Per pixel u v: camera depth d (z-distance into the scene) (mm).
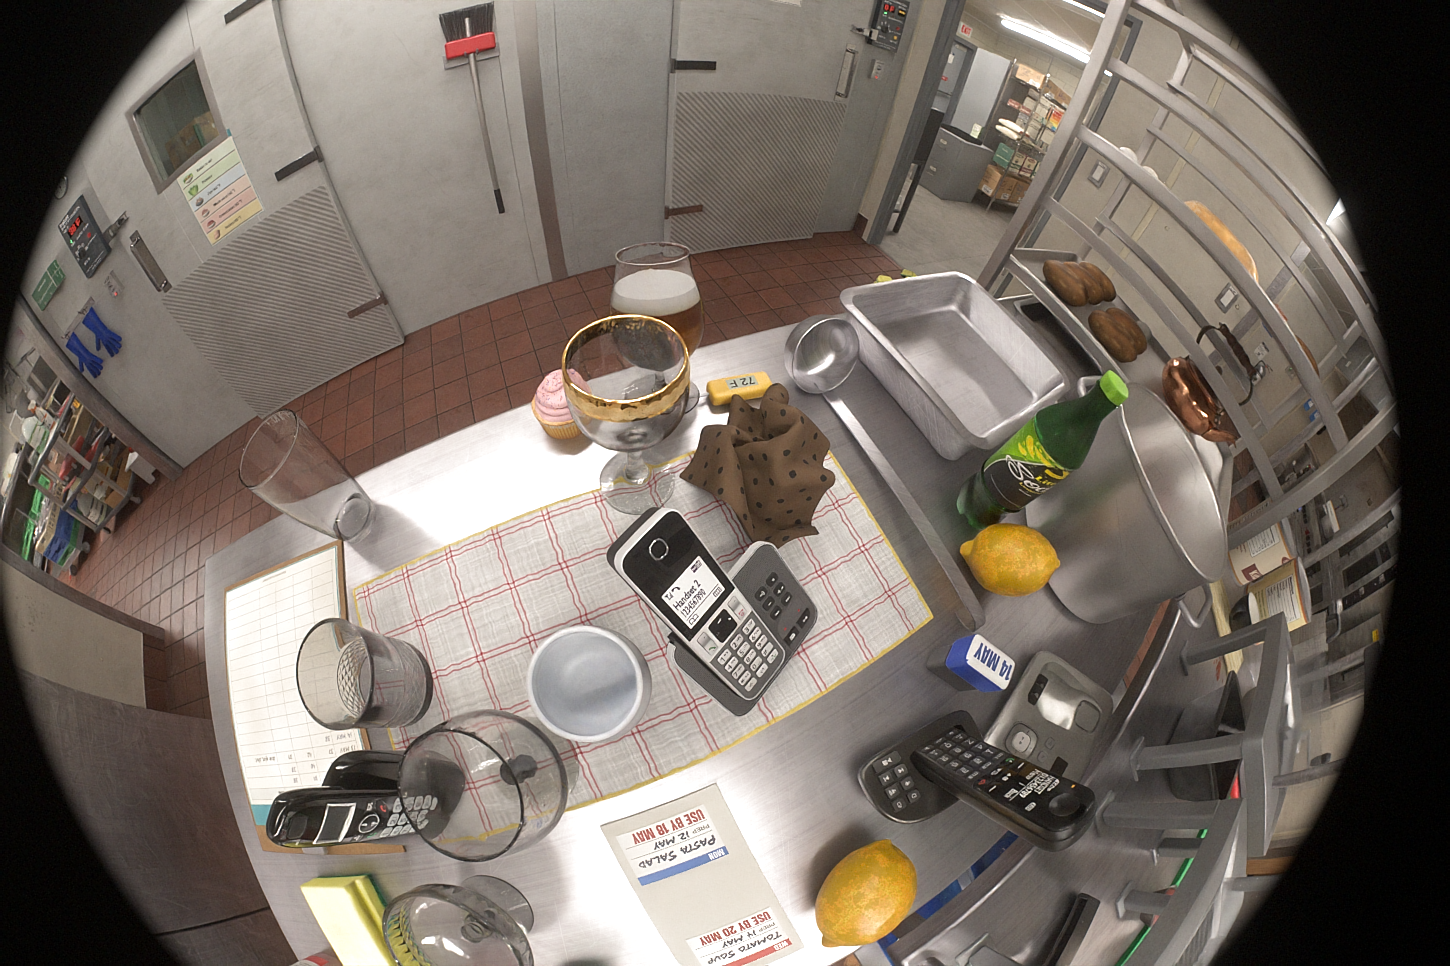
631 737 291
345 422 1450
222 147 447
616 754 283
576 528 370
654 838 250
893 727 303
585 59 1020
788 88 1343
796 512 378
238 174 577
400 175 1079
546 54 941
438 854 219
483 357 1647
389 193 1113
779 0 914
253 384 1254
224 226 674
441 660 302
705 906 223
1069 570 334
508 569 347
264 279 966
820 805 271
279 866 157
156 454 1007
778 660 295
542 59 953
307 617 294
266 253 896
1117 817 204
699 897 227
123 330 530
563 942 195
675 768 281
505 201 1431
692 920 215
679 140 1450
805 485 346
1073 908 167
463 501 375
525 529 366
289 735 234
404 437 1436
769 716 305
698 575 247
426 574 336
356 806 144
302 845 102
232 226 702
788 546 377
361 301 1360
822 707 311
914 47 1214
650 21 949
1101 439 296
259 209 745
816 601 354
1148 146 330
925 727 281
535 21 797
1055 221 1201
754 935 208
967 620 345
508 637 319
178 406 1016
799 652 332
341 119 741
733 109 1383
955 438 400
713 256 2095
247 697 238
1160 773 239
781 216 2054
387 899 182
